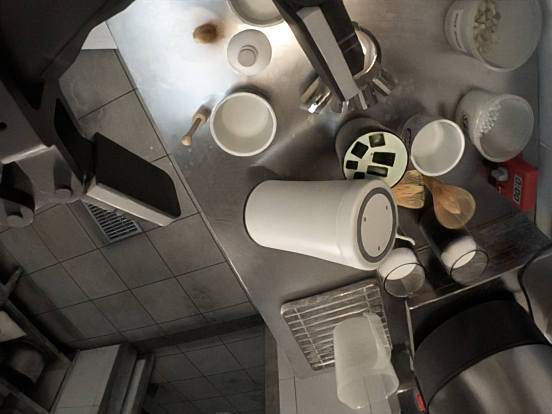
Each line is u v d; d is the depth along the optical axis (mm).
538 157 518
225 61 437
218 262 1661
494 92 414
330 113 476
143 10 396
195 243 1600
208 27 347
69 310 1856
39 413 1558
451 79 448
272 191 457
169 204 119
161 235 1574
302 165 517
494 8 393
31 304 1841
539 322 557
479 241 558
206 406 2423
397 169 429
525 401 344
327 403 1265
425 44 424
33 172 77
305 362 775
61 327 1945
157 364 2120
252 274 626
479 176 530
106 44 1119
